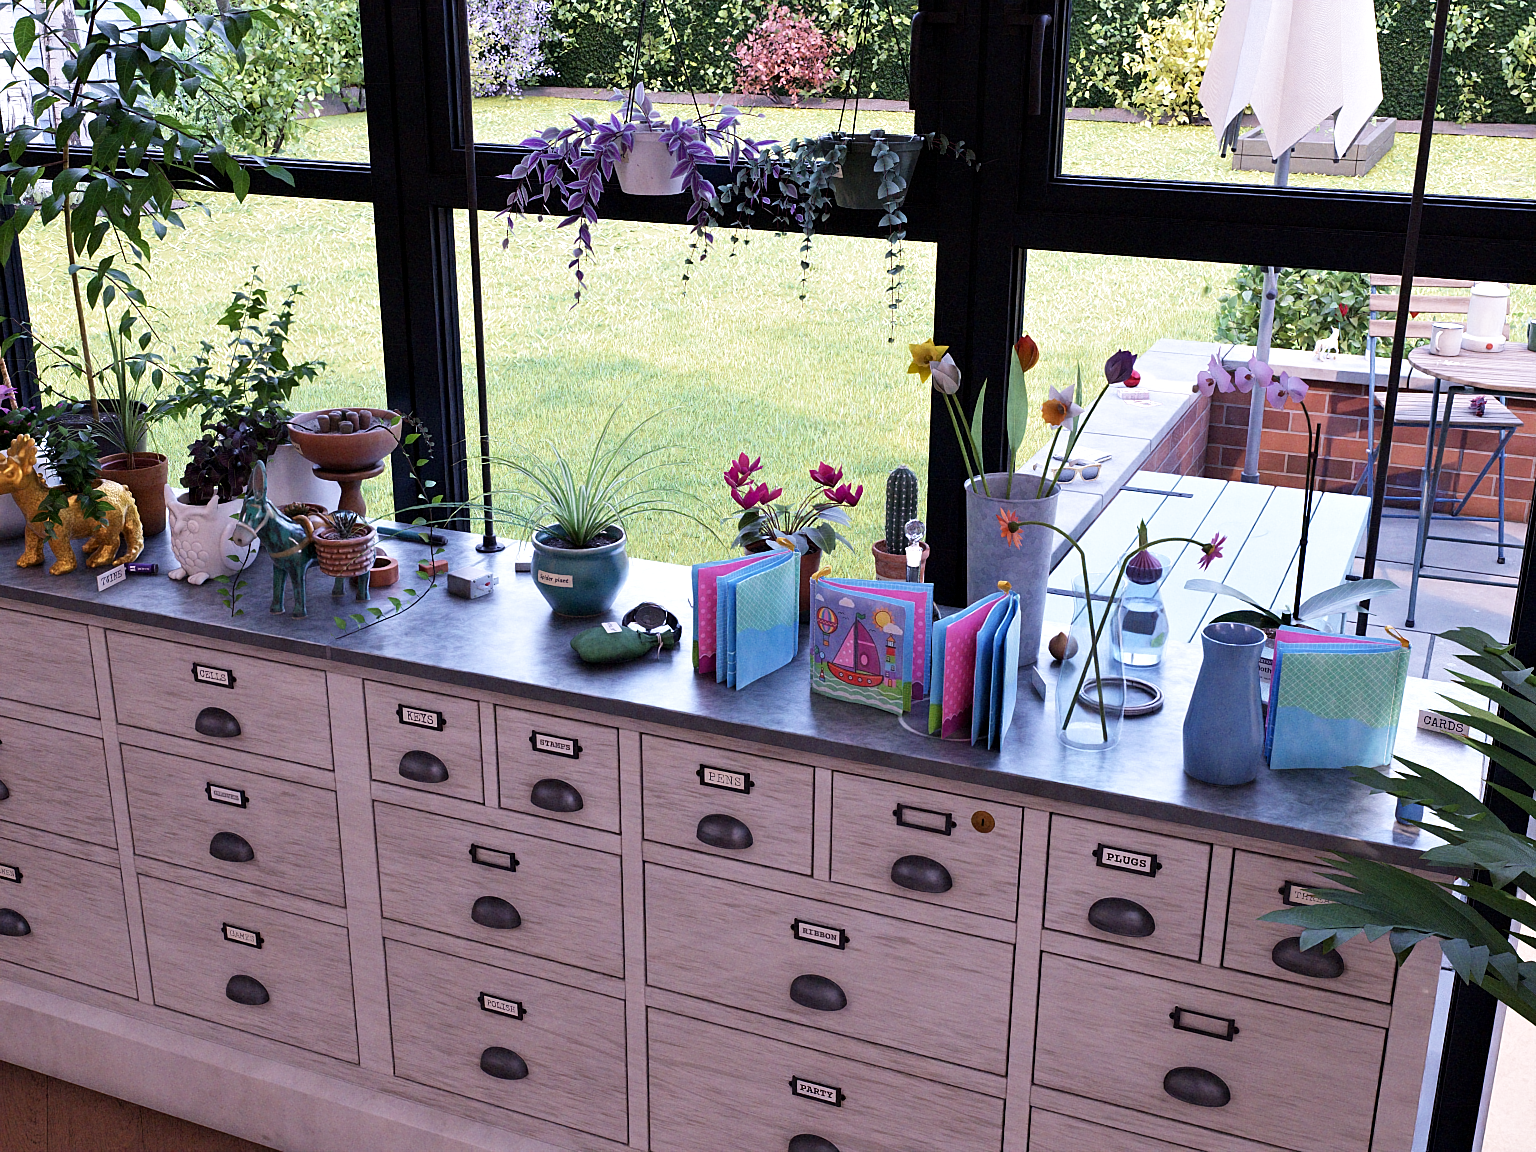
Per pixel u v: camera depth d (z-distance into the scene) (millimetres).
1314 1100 1984
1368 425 5875
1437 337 4846
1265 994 1966
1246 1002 1980
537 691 2214
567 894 2338
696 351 8647
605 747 2235
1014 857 2043
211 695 2490
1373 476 5921
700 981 2292
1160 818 1920
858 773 2093
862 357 8526
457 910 2428
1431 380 5726
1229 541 3790
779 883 2190
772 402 7626
